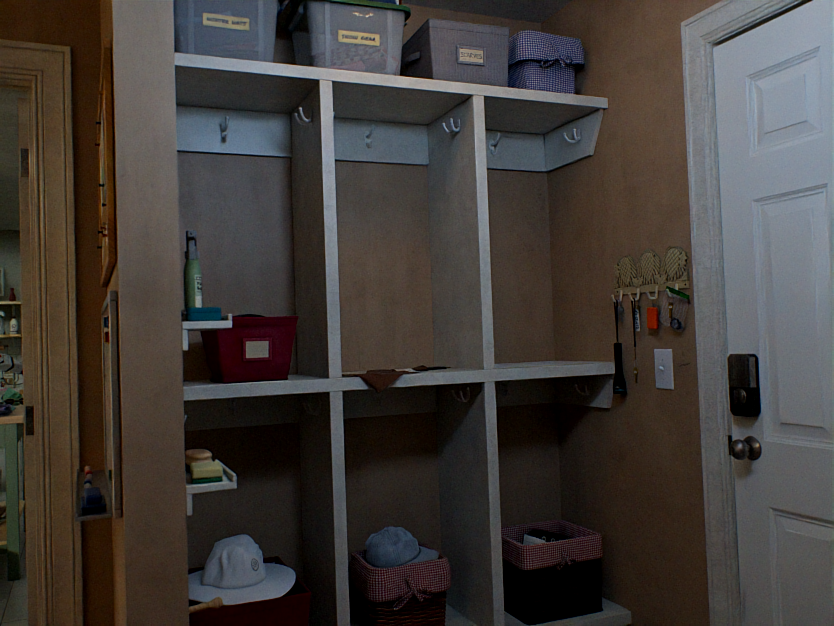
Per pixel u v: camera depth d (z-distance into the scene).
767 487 2.060
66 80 2.330
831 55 1.860
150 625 1.578
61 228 2.310
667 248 2.386
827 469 1.892
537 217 2.975
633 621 2.578
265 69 2.189
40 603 2.302
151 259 1.611
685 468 2.340
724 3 2.136
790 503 1.993
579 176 2.807
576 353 2.846
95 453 2.334
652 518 2.481
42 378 2.277
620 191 2.596
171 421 1.611
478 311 2.461
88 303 2.345
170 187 1.632
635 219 2.528
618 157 2.602
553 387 2.946
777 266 2.017
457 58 2.476
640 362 2.520
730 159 2.154
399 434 2.715
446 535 2.714
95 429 2.337
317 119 2.310
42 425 2.271
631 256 2.550
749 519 2.118
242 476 2.499
